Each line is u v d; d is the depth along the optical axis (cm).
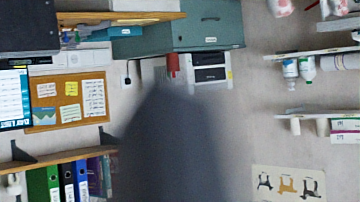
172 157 8.0
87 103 335.5
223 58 343.1
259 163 350.5
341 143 289.1
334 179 313.0
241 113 358.4
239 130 360.5
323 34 312.2
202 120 9.0
